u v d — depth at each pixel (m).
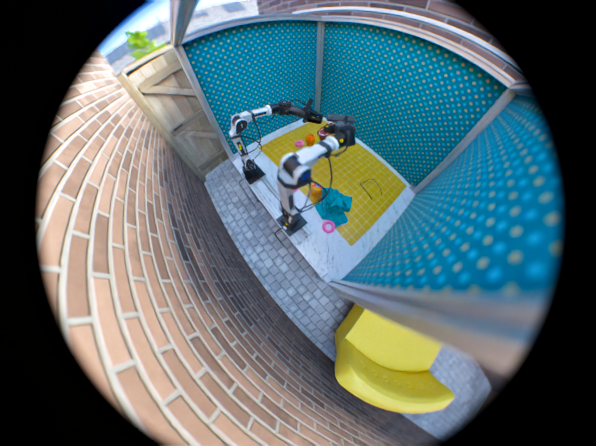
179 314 0.314
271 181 0.961
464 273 0.107
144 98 0.578
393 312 0.142
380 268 0.424
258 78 0.659
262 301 1.106
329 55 0.636
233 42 0.367
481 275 0.078
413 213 0.591
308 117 0.625
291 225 0.749
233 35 0.331
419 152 0.701
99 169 0.194
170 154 1.064
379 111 0.748
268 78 0.696
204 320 0.402
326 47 0.587
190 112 1.095
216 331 0.410
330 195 0.879
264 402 0.243
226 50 0.389
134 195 0.378
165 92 0.704
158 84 0.598
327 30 0.458
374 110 0.774
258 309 0.919
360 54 0.497
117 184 0.283
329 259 0.774
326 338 1.226
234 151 1.059
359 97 0.782
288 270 1.521
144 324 0.173
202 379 0.187
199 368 0.212
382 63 0.459
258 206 1.793
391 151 0.904
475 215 0.147
